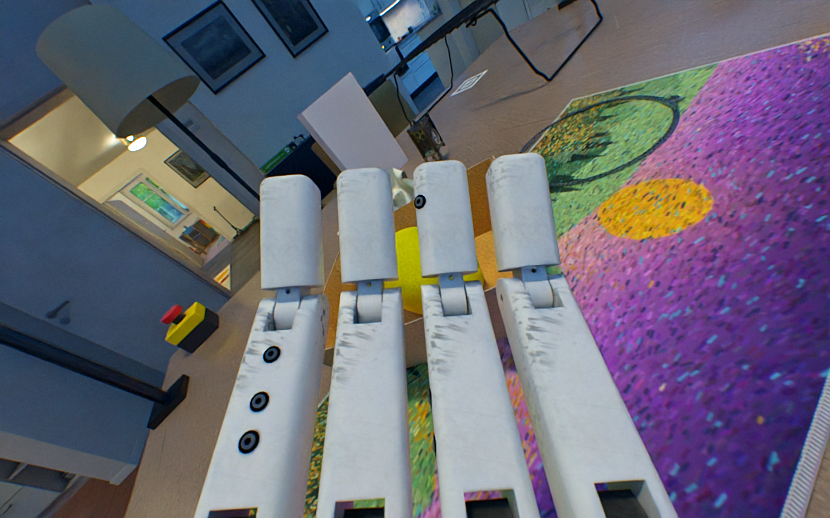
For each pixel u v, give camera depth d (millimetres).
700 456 116
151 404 2584
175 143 2464
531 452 148
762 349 126
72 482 2315
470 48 3543
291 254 69
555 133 343
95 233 2277
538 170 70
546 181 70
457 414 51
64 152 3884
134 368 2692
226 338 516
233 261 5127
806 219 148
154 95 1219
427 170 71
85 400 2181
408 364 225
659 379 139
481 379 54
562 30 608
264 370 58
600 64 404
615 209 220
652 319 157
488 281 244
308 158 2568
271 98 2600
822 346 117
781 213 156
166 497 303
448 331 60
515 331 63
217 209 6526
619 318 167
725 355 131
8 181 1993
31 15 1945
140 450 2171
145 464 376
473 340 59
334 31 2736
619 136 274
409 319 268
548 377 54
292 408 54
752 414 116
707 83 255
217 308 2845
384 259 68
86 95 942
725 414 120
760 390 119
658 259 177
